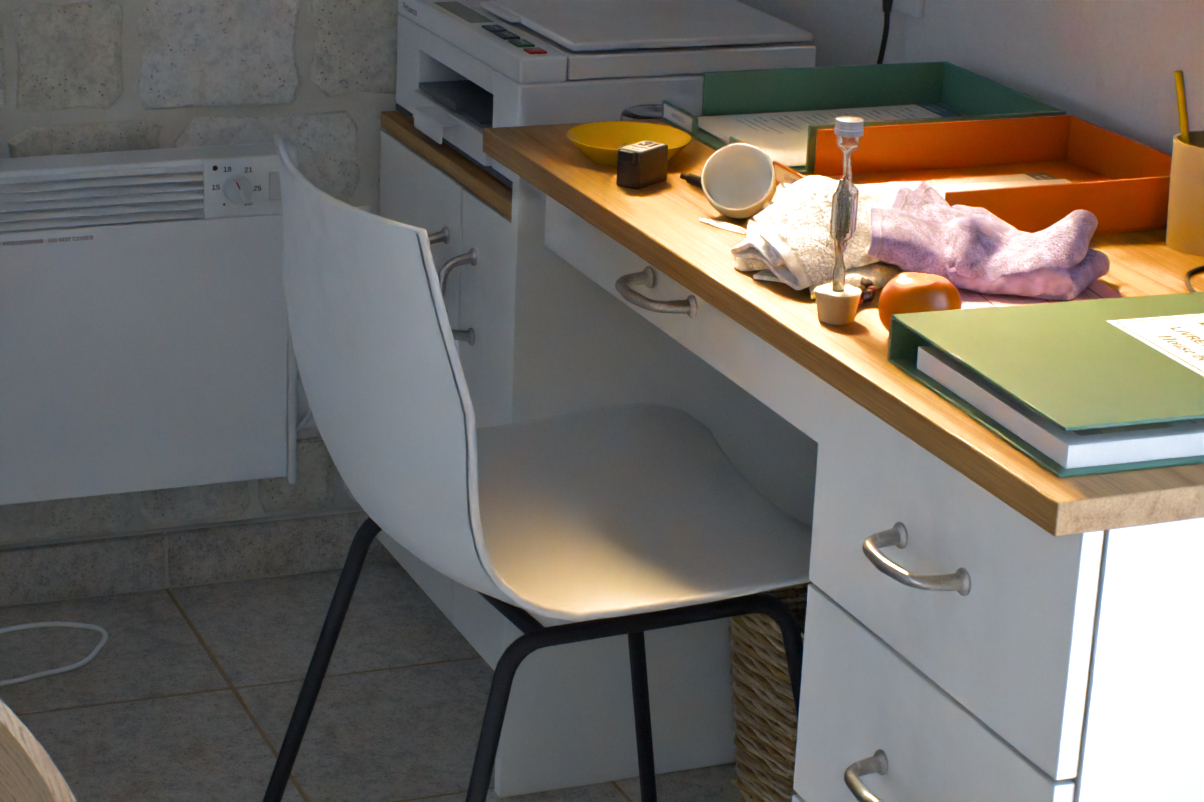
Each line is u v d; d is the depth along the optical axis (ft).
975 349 6.571
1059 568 6.155
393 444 7.603
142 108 10.918
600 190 8.364
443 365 7.274
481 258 10.187
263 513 11.687
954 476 6.564
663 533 8.364
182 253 10.788
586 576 7.996
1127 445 6.166
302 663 10.885
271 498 11.658
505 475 8.721
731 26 10.259
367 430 7.729
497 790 9.863
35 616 11.210
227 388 11.043
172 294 10.827
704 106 9.315
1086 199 8.044
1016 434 6.331
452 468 7.378
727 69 10.099
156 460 11.025
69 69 10.728
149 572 11.481
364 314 7.533
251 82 11.014
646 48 10.042
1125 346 6.642
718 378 9.635
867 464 6.976
